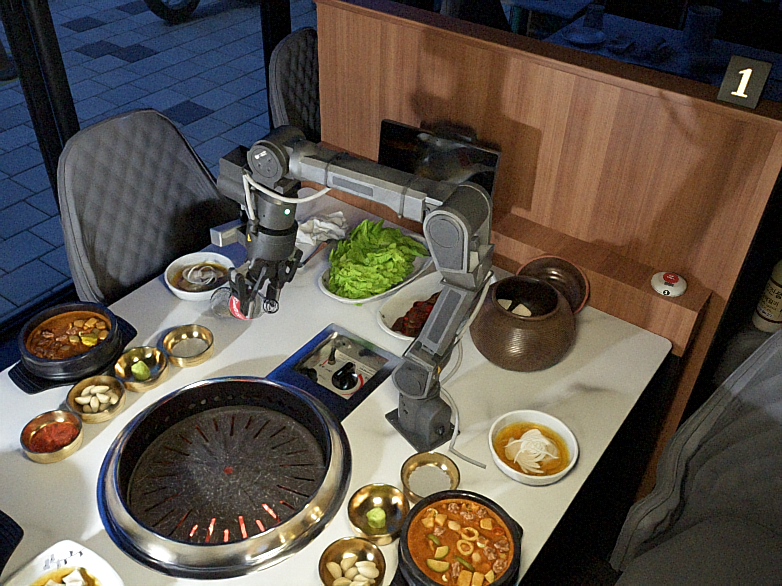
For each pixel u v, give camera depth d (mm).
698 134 1269
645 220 1408
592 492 1748
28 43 2106
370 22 1554
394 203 972
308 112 2213
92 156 1665
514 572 952
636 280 1414
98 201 1701
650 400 1510
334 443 1165
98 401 1211
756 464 1396
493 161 1373
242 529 1168
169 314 1423
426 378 1102
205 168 1891
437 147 1419
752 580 1323
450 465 1134
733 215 1303
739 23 4103
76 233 1668
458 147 1397
